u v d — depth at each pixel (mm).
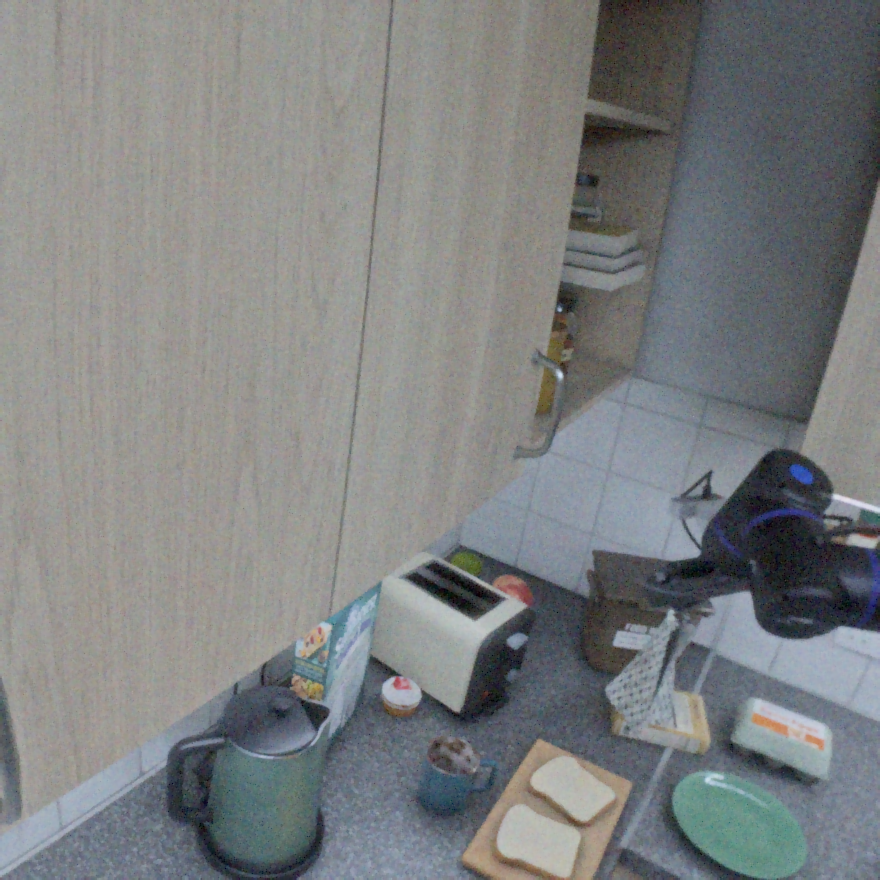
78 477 412
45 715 444
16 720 427
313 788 937
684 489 1385
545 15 675
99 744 490
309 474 583
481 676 1190
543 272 837
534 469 1608
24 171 334
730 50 1155
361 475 645
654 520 1441
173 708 541
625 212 1336
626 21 1243
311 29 444
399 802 1072
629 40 1249
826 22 1046
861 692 1214
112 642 470
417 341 652
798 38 1080
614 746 1170
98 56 344
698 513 1011
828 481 841
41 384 376
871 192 1063
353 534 665
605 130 1322
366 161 524
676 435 1375
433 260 634
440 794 1030
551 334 1090
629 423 1437
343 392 585
